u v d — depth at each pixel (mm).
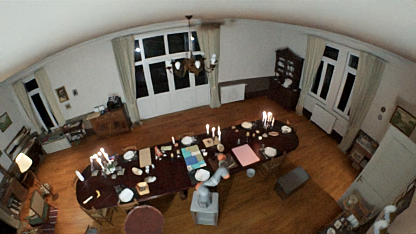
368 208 2075
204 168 3148
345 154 4143
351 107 3692
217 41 5153
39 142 4296
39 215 1972
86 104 4626
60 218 2538
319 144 4610
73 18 371
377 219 1528
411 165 1262
